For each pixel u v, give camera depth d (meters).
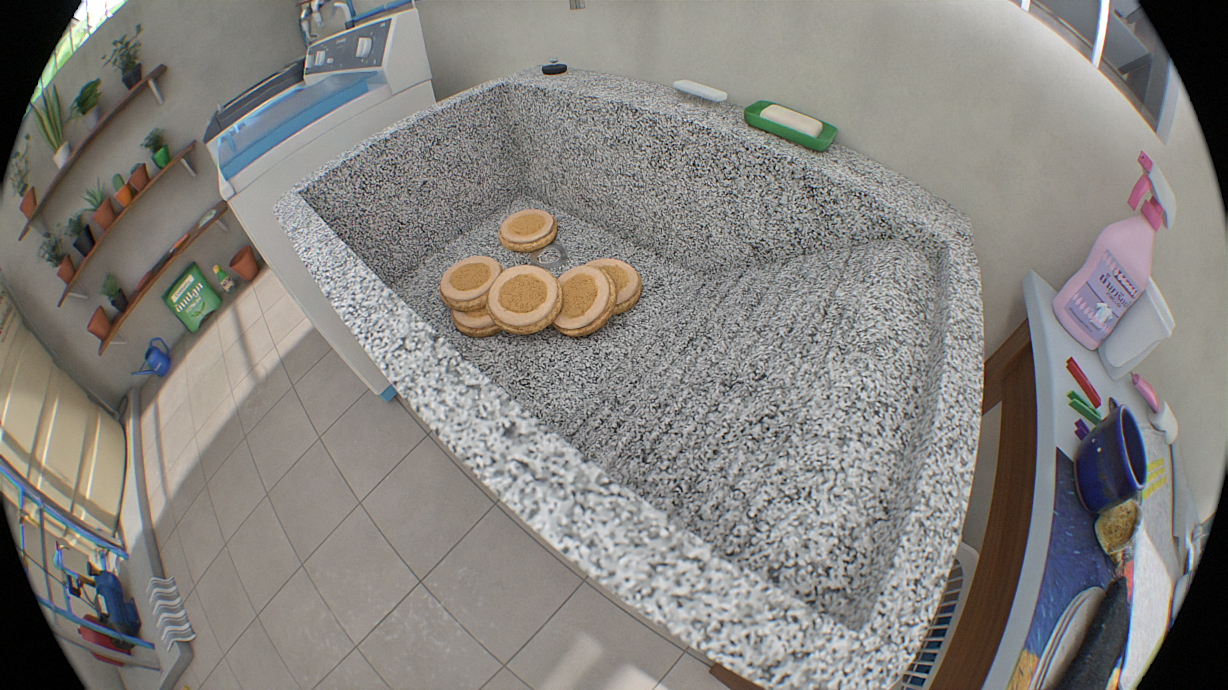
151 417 0.985
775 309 0.397
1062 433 0.167
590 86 0.527
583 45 0.564
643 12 0.457
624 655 0.701
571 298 0.544
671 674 0.667
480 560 0.836
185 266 1.192
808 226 0.428
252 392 1.106
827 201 0.388
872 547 0.177
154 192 0.846
